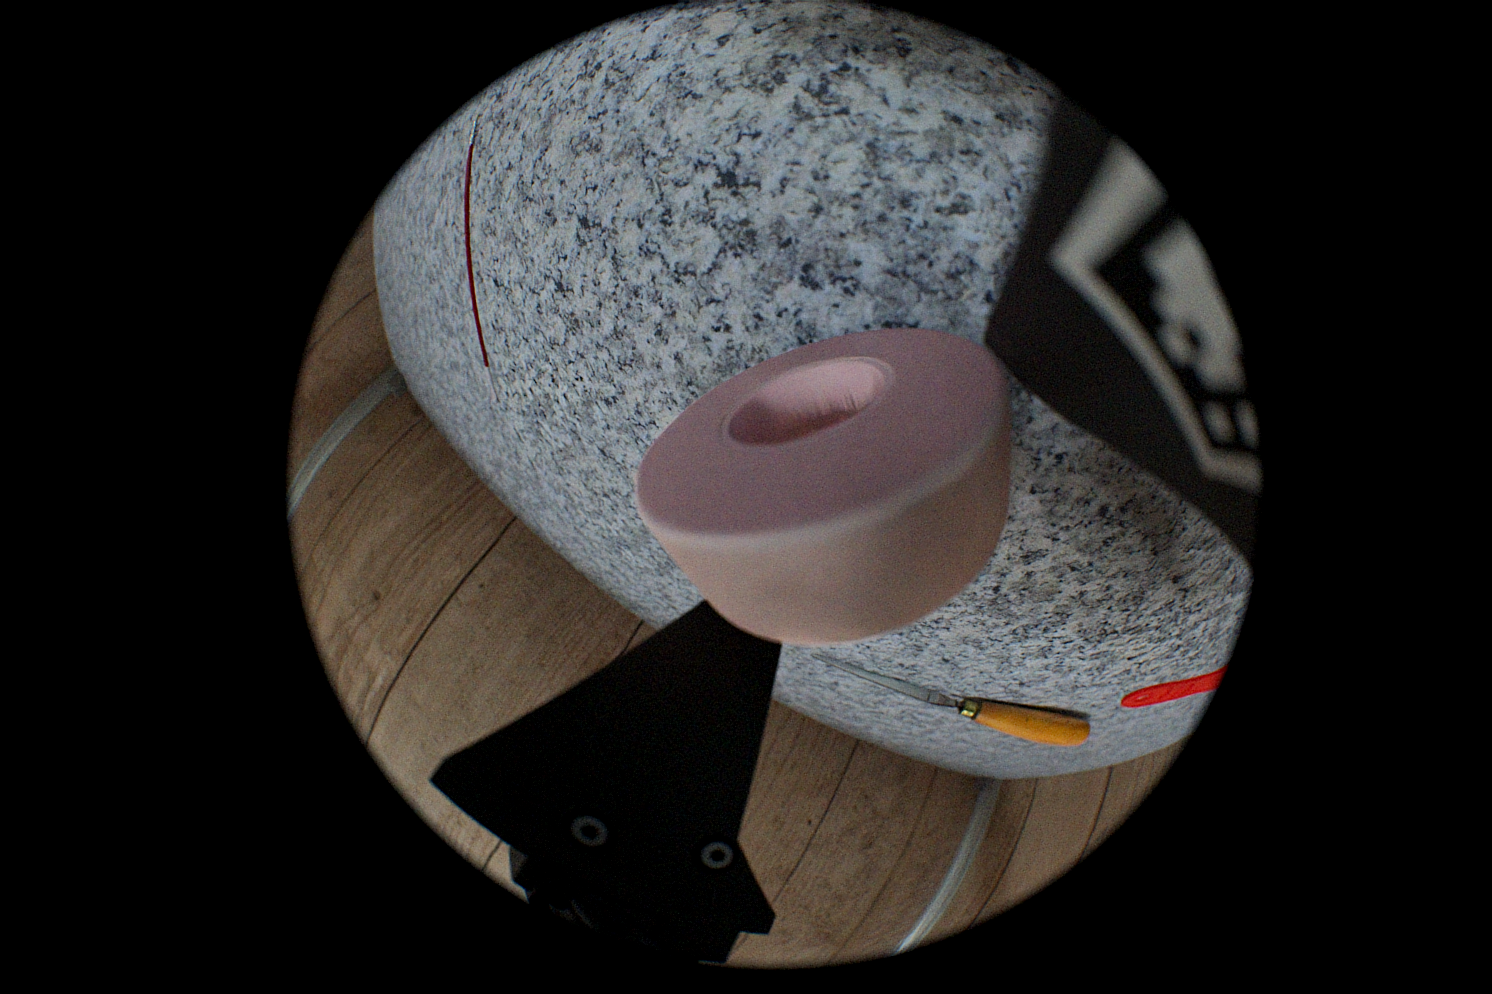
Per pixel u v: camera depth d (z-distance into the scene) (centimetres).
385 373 32.3
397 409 34.3
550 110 5.7
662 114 5.8
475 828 15.1
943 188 5.3
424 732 19.1
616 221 8.7
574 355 13.7
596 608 38.2
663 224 8.3
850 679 25.0
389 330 26.8
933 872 30.7
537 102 5.4
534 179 8.1
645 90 5.2
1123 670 11.8
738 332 10.0
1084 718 16.9
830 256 7.5
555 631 34.6
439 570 30.2
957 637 15.6
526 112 5.7
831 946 17.8
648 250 9.1
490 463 30.5
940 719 25.2
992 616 13.5
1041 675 15.1
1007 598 12.4
